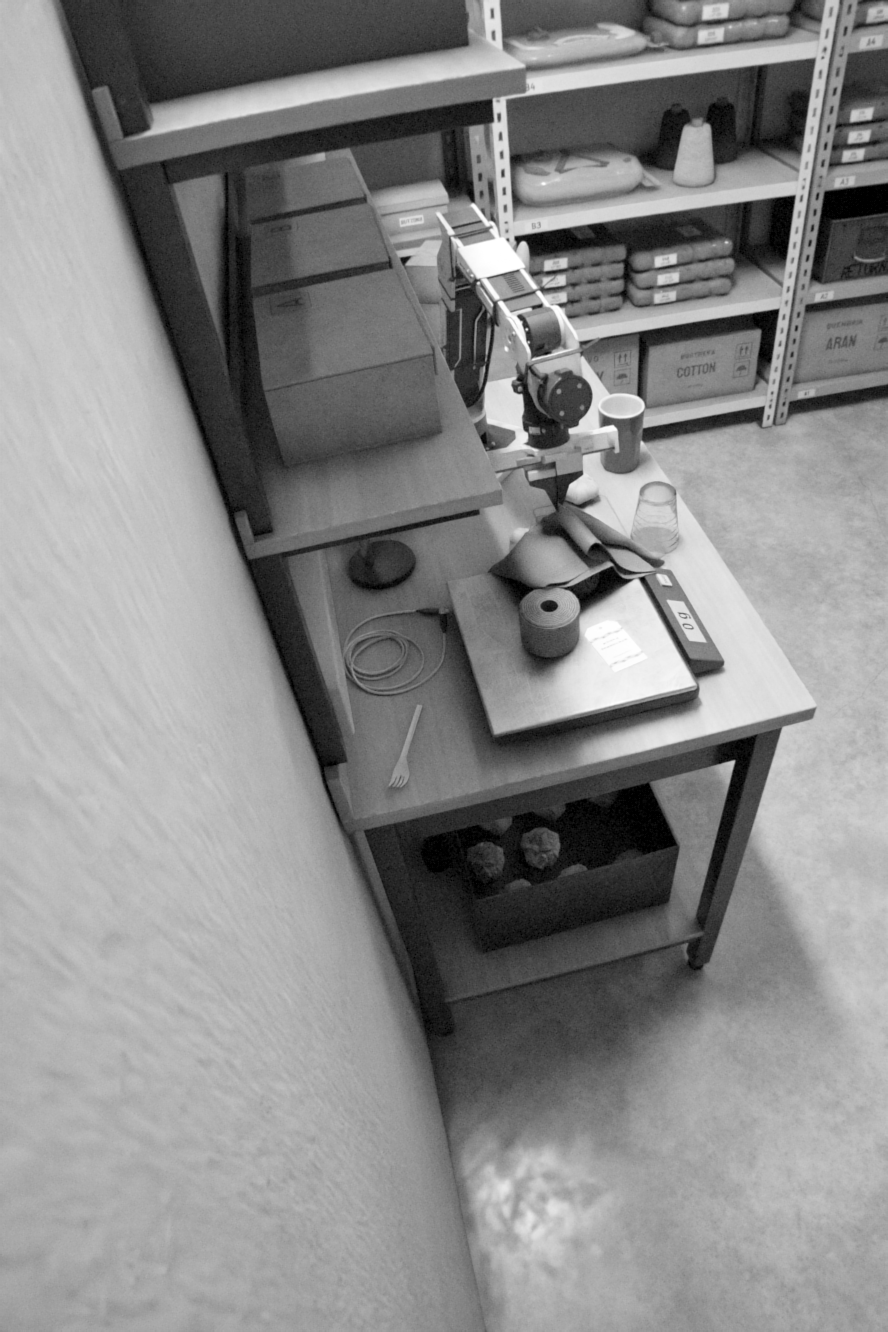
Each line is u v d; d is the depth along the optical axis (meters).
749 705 1.127
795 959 1.774
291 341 0.827
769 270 2.876
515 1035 1.735
